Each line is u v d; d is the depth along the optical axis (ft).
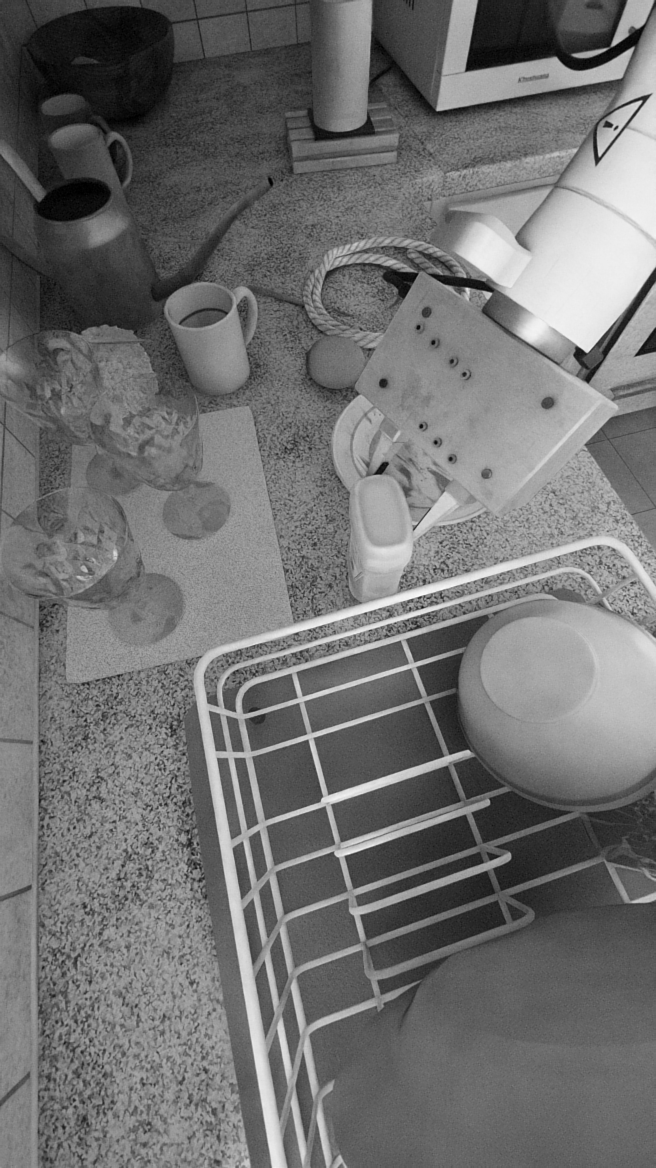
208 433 1.776
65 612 1.484
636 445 5.348
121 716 1.337
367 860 1.152
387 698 1.322
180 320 1.751
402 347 0.974
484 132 2.727
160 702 1.351
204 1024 1.039
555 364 0.828
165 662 1.395
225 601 1.471
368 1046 0.705
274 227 2.375
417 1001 0.689
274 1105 0.683
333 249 2.161
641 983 0.567
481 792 1.210
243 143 2.763
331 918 1.104
